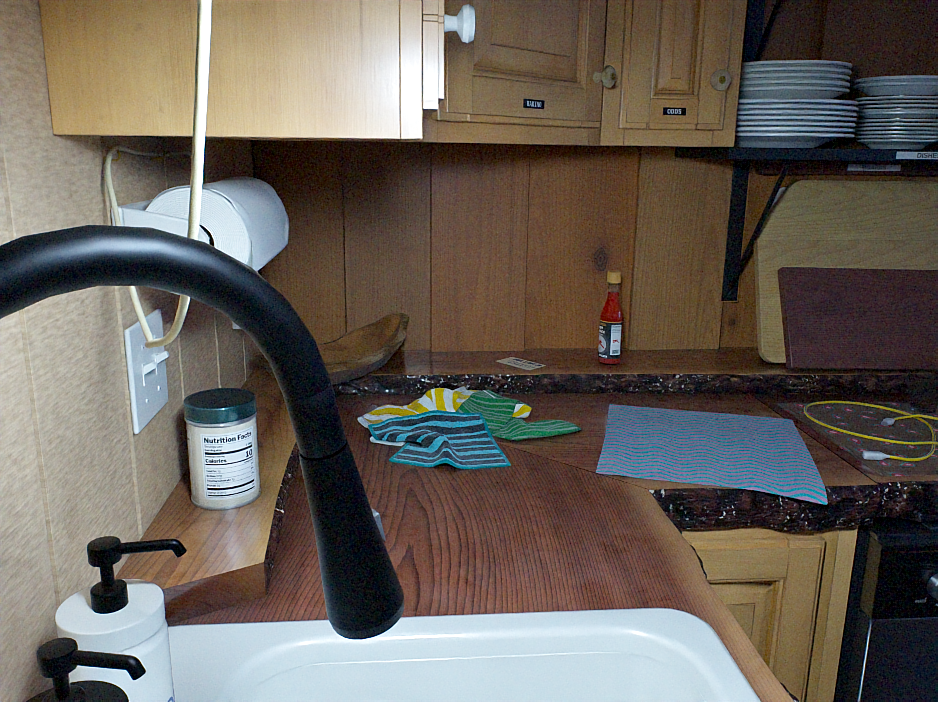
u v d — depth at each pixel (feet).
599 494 3.542
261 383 4.689
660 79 4.151
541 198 5.342
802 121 4.443
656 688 2.477
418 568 2.901
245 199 2.886
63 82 2.126
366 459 3.909
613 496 3.523
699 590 2.777
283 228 3.463
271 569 2.778
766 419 4.547
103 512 2.496
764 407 4.775
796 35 5.220
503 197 5.261
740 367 5.156
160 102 2.158
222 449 2.998
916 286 5.212
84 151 2.372
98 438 2.461
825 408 4.759
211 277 1.129
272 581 2.803
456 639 2.451
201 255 1.119
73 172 2.291
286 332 1.229
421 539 3.116
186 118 2.173
